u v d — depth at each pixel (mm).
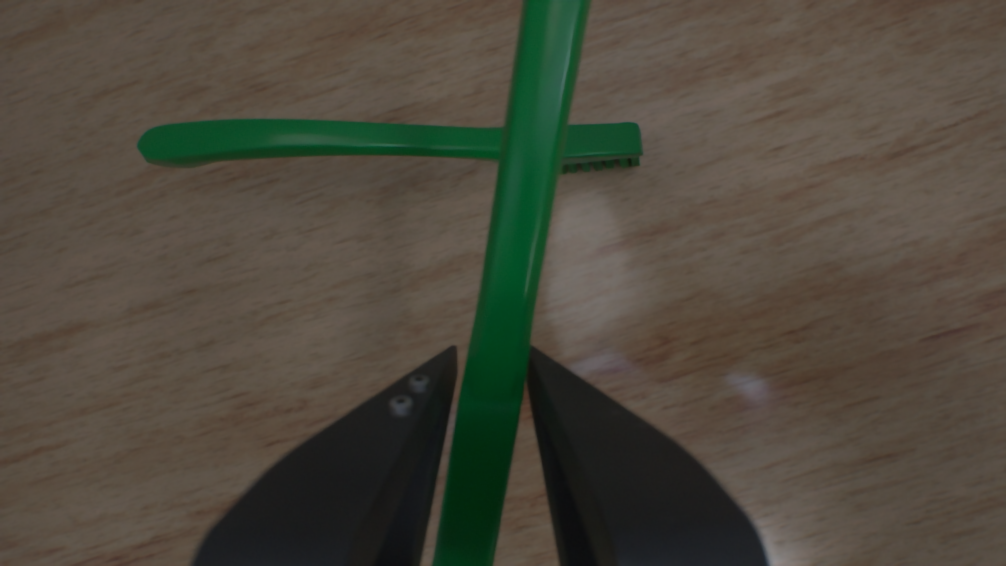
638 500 66
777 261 230
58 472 246
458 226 243
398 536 95
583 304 235
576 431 85
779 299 229
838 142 233
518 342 111
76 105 263
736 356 228
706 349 229
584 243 237
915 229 227
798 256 230
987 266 224
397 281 242
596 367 232
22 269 257
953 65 233
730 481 223
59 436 247
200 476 240
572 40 95
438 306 240
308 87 255
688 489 68
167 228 253
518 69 97
